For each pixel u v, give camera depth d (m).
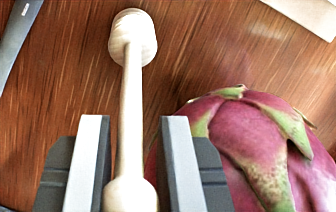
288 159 0.094
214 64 0.160
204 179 0.064
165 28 0.146
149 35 0.121
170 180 0.058
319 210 0.085
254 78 0.167
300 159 0.094
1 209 0.204
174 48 0.153
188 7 0.142
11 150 0.180
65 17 0.139
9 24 0.132
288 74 0.167
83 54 0.150
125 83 0.093
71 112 0.168
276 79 0.168
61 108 0.166
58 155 0.066
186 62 0.158
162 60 0.156
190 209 0.053
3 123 0.168
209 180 0.064
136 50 0.114
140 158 0.067
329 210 0.086
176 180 0.059
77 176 0.057
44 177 0.061
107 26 0.143
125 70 0.101
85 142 0.065
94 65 0.154
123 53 0.124
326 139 0.200
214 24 0.147
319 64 0.165
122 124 0.076
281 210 0.080
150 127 0.179
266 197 0.084
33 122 0.170
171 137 0.068
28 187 0.199
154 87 0.164
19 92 0.158
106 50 0.150
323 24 0.147
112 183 0.057
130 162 0.064
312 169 0.092
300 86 0.173
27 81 0.155
